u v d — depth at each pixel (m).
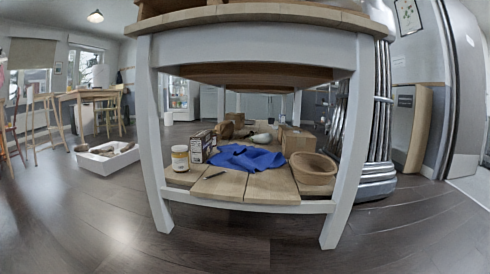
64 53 2.200
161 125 3.261
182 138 2.190
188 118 3.757
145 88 0.443
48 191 0.559
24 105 1.289
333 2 0.359
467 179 0.647
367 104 0.383
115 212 0.624
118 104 2.024
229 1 0.394
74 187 0.716
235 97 3.655
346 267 0.407
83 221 0.489
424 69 0.944
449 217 0.403
